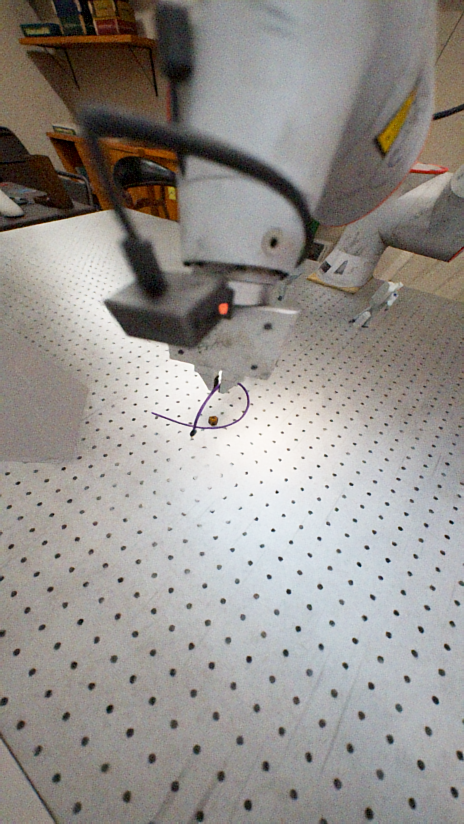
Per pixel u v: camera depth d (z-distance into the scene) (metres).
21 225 0.858
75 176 1.020
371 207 0.157
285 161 0.077
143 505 0.244
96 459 0.260
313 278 0.526
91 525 0.221
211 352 0.171
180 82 0.070
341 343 0.402
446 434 0.299
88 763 0.144
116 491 0.241
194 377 0.341
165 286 0.081
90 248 0.593
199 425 0.292
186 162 0.084
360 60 0.066
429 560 0.215
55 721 0.153
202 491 0.244
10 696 0.158
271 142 0.072
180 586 0.197
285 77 0.063
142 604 0.189
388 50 0.072
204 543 0.216
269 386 0.336
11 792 0.132
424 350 0.399
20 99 1.574
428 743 0.153
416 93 0.095
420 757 0.150
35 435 0.209
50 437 0.229
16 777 0.138
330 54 0.061
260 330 0.141
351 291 0.501
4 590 0.191
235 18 0.057
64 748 0.147
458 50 0.812
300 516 0.233
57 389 0.250
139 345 0.378
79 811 0.135
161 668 0.169
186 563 0.207
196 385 0.332
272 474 0.258
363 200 0.144
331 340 0.406
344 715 0.159
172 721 0.157
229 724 0.155
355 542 0.222
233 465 0.263
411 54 0.079
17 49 1.437
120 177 1.245
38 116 1.677
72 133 1.659
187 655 0.173
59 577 0.197
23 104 1.596
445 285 1.396
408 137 0.114
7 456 0.181
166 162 1.438
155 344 0.381
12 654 0.170
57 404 0.247
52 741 0.148
